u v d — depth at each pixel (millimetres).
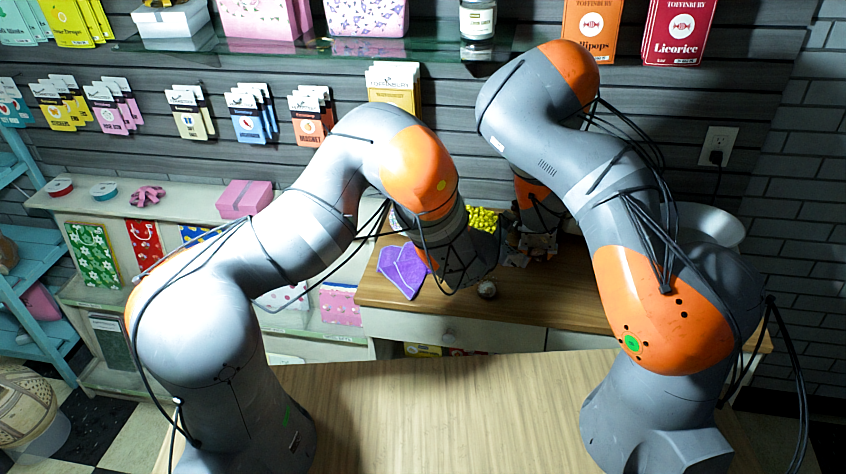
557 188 889
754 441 1914
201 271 822
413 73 1382
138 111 1681
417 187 867
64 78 1656
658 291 755
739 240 1295
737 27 1237
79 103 1703
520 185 1271
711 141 1404
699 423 896
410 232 1073
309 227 830
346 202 870
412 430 1086
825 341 1763
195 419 830
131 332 794
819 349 1788
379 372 1197
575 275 1445
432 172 864
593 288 1406
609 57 1219
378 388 1165
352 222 873
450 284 1217
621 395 933
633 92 1370
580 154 848
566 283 1424
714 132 1388
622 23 1285
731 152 1417
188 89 1545
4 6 1441
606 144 851
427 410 1119
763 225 1546
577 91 899
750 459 1008
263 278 868
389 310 1441
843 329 1724
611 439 977
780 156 1410
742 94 1320
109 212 1778
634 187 817
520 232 1383
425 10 1346
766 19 1210
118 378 2135
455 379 1173
